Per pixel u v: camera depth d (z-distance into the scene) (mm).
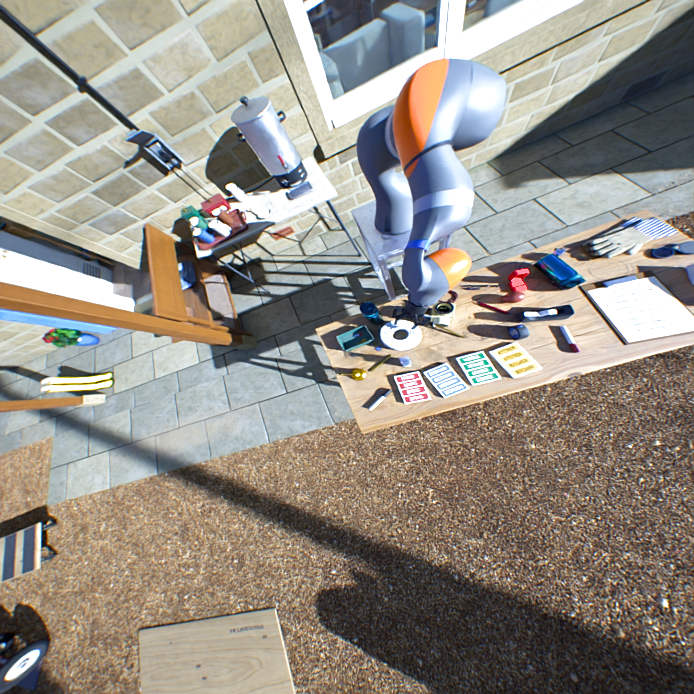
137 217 1530
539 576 1116
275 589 1399
